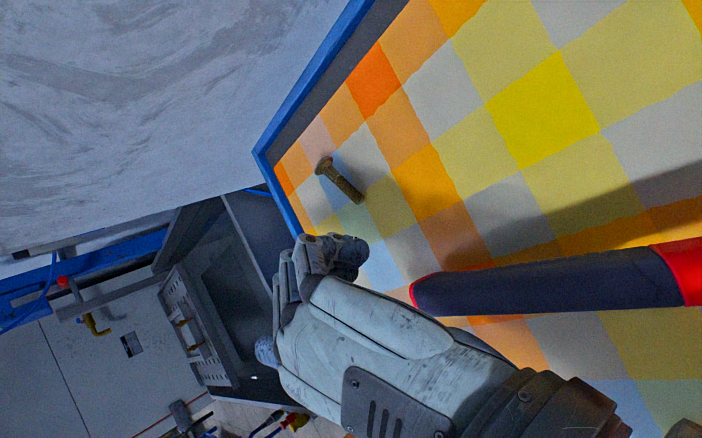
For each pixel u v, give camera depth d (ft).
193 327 4.076
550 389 0.345
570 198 0.700
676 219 0.596
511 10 0.668
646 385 0.712
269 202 2.869
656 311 0.659
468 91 0.775
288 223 1.448
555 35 0.632
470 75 0.761
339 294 0.427
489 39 0.711
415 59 0.840
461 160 0.840
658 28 0.539
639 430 0.750
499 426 0.321
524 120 0.714
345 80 1.015
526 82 0.689
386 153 0.995
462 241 0.911
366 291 0.434
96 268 4.034
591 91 0.622
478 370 0.372
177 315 4.286
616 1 0.562
